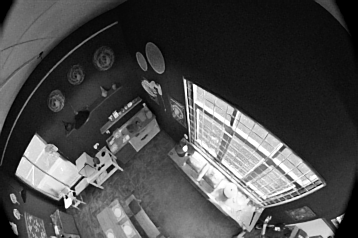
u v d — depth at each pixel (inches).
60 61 60.35
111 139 127.76
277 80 25.83
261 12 18.62
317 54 10.73
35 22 4.70
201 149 105.94
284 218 45.45
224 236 81.70
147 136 165.34
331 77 8.62
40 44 15.09
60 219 70.18
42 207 58.71
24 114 43.29
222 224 90.42
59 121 78.75
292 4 10.00
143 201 118.14
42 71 49.85
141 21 60.88
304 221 25.39
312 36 9.84
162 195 120.51
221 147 80.13
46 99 60.78
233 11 24.69
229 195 75.09
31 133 53.57
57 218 68.16
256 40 24.98
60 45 54.63
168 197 118.37
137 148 156.24
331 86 9.39
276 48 21.20
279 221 52.29
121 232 75.11
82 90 87.86
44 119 64.34
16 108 33.41
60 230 57.75
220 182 81.62
